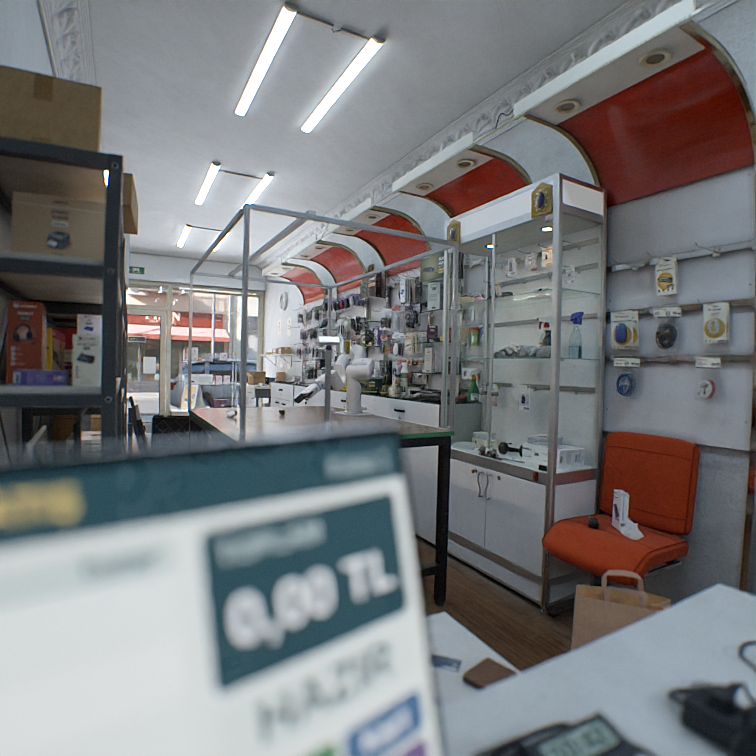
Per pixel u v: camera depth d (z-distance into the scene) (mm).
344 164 4170
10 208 1570
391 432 388
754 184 1797
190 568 261
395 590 357
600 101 2025
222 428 2226
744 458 1877
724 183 1925
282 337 7667
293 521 311
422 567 2292
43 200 1298
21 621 205
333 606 318
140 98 3092
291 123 3453
